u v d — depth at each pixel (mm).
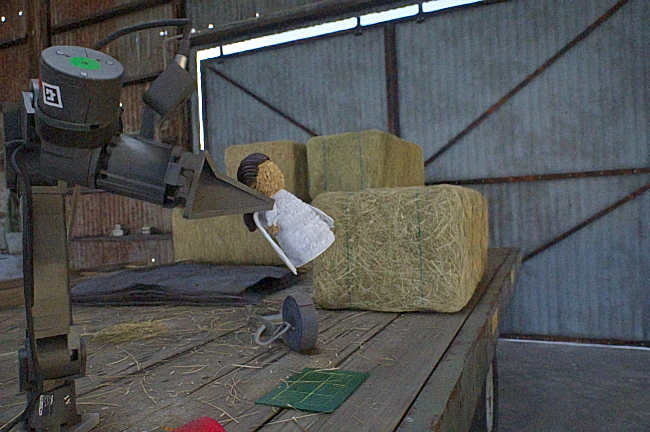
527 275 4208
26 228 636
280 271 2049
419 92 4544
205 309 1596
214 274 1913
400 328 1225
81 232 6290
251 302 1627
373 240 1397
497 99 4266
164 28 5650
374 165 2559
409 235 1368
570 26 4027
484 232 2002
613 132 3918
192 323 1390
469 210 1496
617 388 3081
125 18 5881
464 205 1357
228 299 1645
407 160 2985
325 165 2701
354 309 1476
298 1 4932
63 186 683
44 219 669
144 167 432
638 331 3882
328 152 2680
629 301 3896
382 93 4708
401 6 4494
